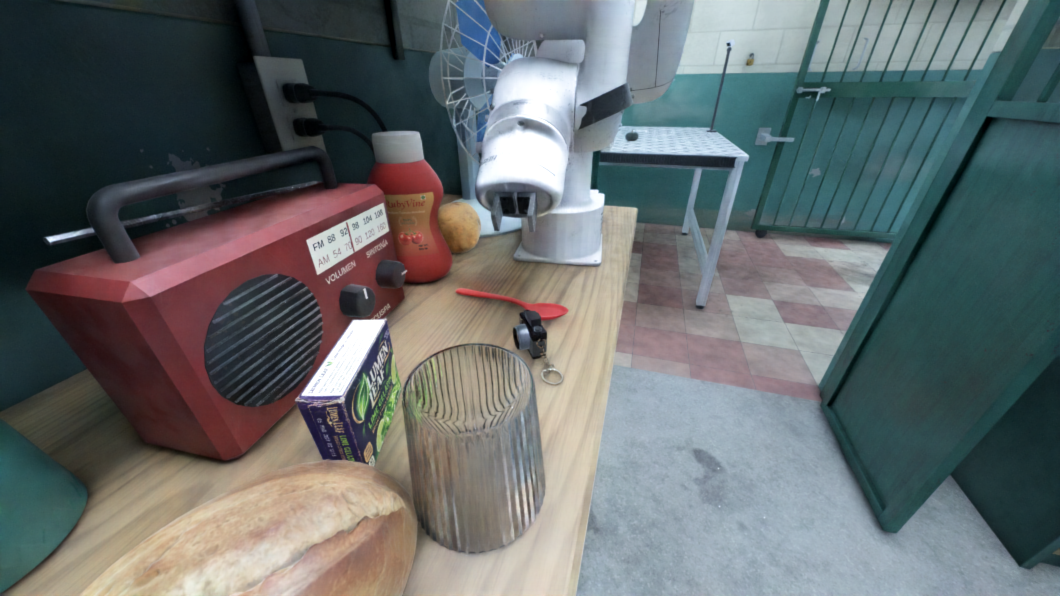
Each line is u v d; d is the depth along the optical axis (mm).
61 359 342
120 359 218
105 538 217
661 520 1077
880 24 2362
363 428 240
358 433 233
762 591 924
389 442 274
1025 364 736
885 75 2468
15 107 298
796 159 2716
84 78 331
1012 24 915
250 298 250
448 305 445
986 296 850
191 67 405
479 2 511
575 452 266
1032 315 748
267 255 260
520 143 302
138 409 244
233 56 444
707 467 1224
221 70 434
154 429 253
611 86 314
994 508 1046
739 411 1432
